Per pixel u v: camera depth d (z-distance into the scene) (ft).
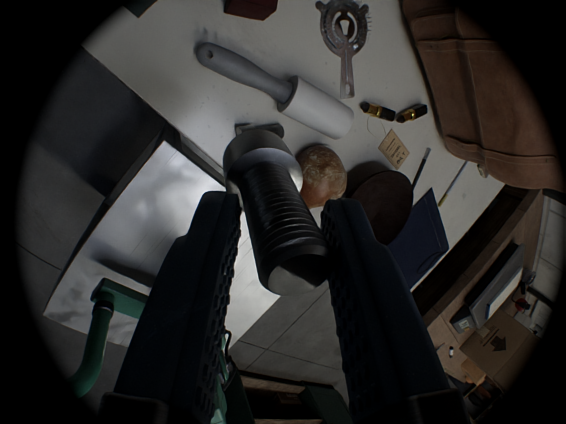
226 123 1.052
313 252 0.178
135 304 1.269
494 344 3.363
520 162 1.136
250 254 1.797
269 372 6.747
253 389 6.311
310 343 6.905
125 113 2.855
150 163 1.260
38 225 2.892
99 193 3.119
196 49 0.876
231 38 0.907
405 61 1.269
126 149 3.042
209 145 1.064
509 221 2.496
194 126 1.003
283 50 1.007
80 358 4.041
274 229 0.197
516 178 1.250
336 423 6.830
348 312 0.167
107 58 0.761
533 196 2.429
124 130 2.935
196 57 0.889
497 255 2.521
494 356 3.270
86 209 3.125
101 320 1.009
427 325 2.500
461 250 2.851
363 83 1.230
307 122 1.076
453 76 1.127
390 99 1.342
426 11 0.993
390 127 1.430
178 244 0.174
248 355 5.993
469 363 4.541
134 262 1.456
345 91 1.207
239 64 0.863
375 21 1.099
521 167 1.161
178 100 0.934
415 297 2.907
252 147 0.273
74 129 2.664
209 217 0.200
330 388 8.881
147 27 0.770
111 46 0.747
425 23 1.010
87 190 3.033
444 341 3.073
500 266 2.479
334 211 0.227
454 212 2.167
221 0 0.825
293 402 6.907
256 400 6.663
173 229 1.474
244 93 1.026
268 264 0.183
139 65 0.820
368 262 0.177
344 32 1.070
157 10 0.755
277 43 0.984
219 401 0.870
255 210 0.223
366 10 1.053
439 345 3.051
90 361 0.813
